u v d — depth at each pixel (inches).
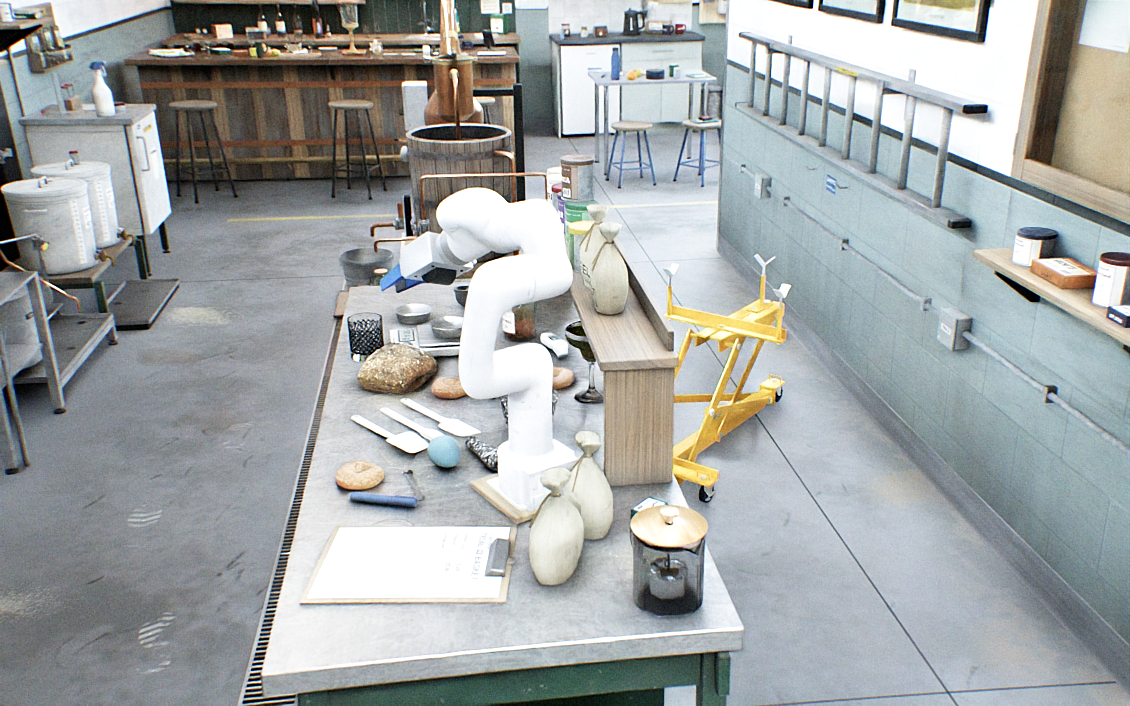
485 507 78.04
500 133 180.63
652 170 335.03
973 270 140.05
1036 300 125.37
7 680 118.27
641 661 65.29
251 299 235.35
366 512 77.67
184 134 336.68
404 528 75.09
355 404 95.36
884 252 167.14
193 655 120.89
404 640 63.78
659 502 76.63
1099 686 115.12
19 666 120.35
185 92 332.57
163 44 384.05
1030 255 119.55
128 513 150.10
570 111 409.40
